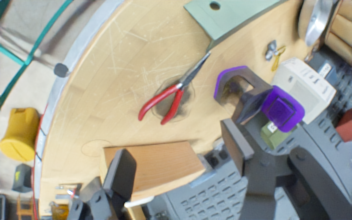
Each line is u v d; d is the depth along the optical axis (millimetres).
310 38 197
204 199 486
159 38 113
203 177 405
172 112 196
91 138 162
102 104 135
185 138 317
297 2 134
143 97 160
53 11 411
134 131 201
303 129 370
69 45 640
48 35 493
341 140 268
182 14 103
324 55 360
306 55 339
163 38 115
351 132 206
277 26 167
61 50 625
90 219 52
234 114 191
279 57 235
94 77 108
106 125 161
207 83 200
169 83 163
